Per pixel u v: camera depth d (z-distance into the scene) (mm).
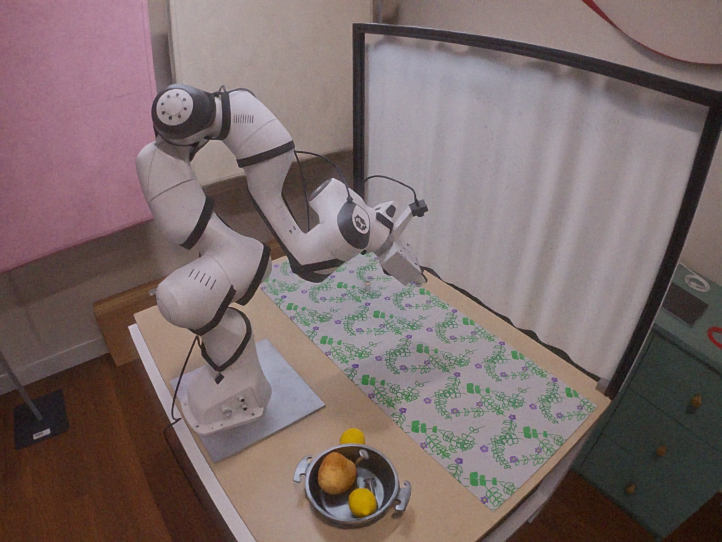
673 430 1111
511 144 1079
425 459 907
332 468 812
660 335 1093
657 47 1170
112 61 1291
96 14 1176
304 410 1010
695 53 1078
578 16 1362
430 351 1182
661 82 671
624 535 1301
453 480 860
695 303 1142
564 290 1092
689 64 1106
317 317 1302
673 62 1146
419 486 851
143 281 2113
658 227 823
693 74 1107
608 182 896
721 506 1341
